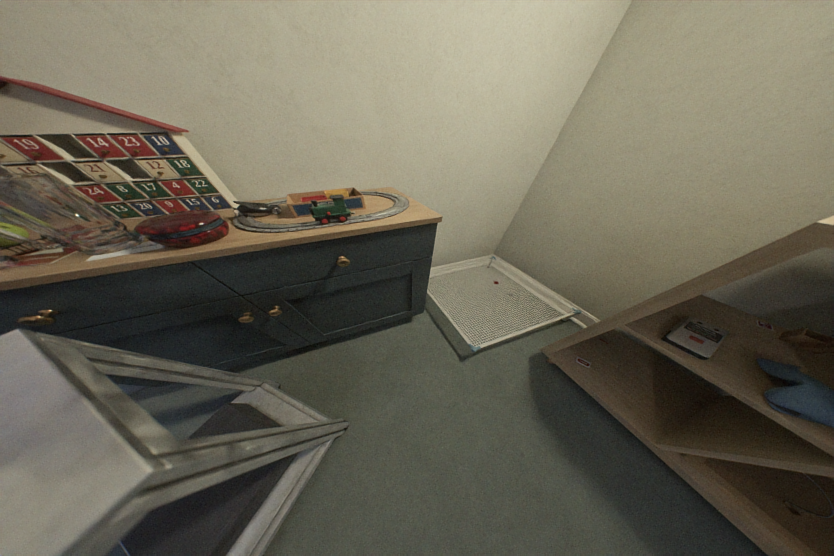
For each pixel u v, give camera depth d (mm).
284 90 458
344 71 465
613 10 539
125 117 361
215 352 633
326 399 733
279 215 489
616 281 796
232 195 548
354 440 633
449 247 1169
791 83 402
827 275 435
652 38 527
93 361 319
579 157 761
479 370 810
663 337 449
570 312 1012
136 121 369
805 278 458
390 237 471
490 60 538
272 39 398
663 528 483
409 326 1001
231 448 225
